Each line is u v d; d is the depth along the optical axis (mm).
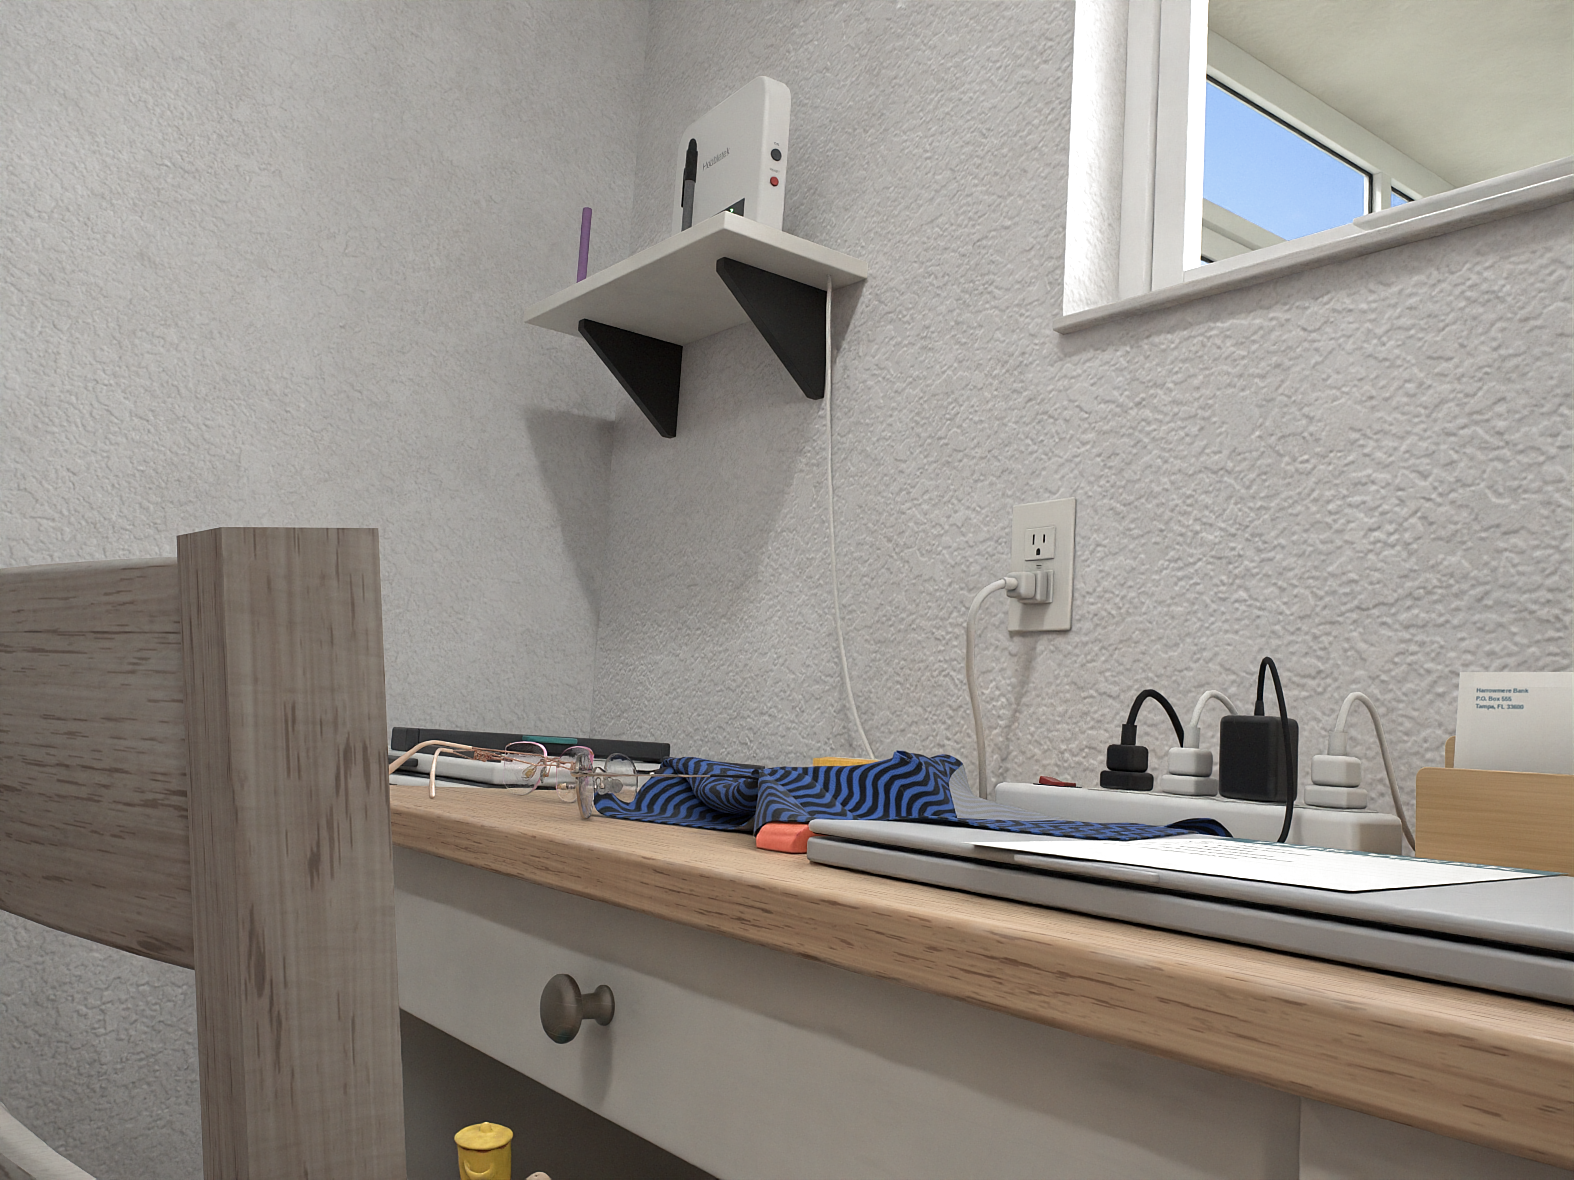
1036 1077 416
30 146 1386
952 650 1234
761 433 1526
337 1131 277
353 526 1578
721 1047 549
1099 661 1095
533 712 1712
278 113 1548
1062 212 1190
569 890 603
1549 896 410
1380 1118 317
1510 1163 293
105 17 1437
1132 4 1253
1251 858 489
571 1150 1012
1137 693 1061
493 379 1701
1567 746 655
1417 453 900
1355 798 753
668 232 1755
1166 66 1221
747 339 1573
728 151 1453
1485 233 881
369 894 284
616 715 1710
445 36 1684
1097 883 432
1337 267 965
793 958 519
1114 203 1229
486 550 1683
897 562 1311
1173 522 1053
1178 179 1194
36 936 1353
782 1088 514
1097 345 1139
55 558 1381
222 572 265
